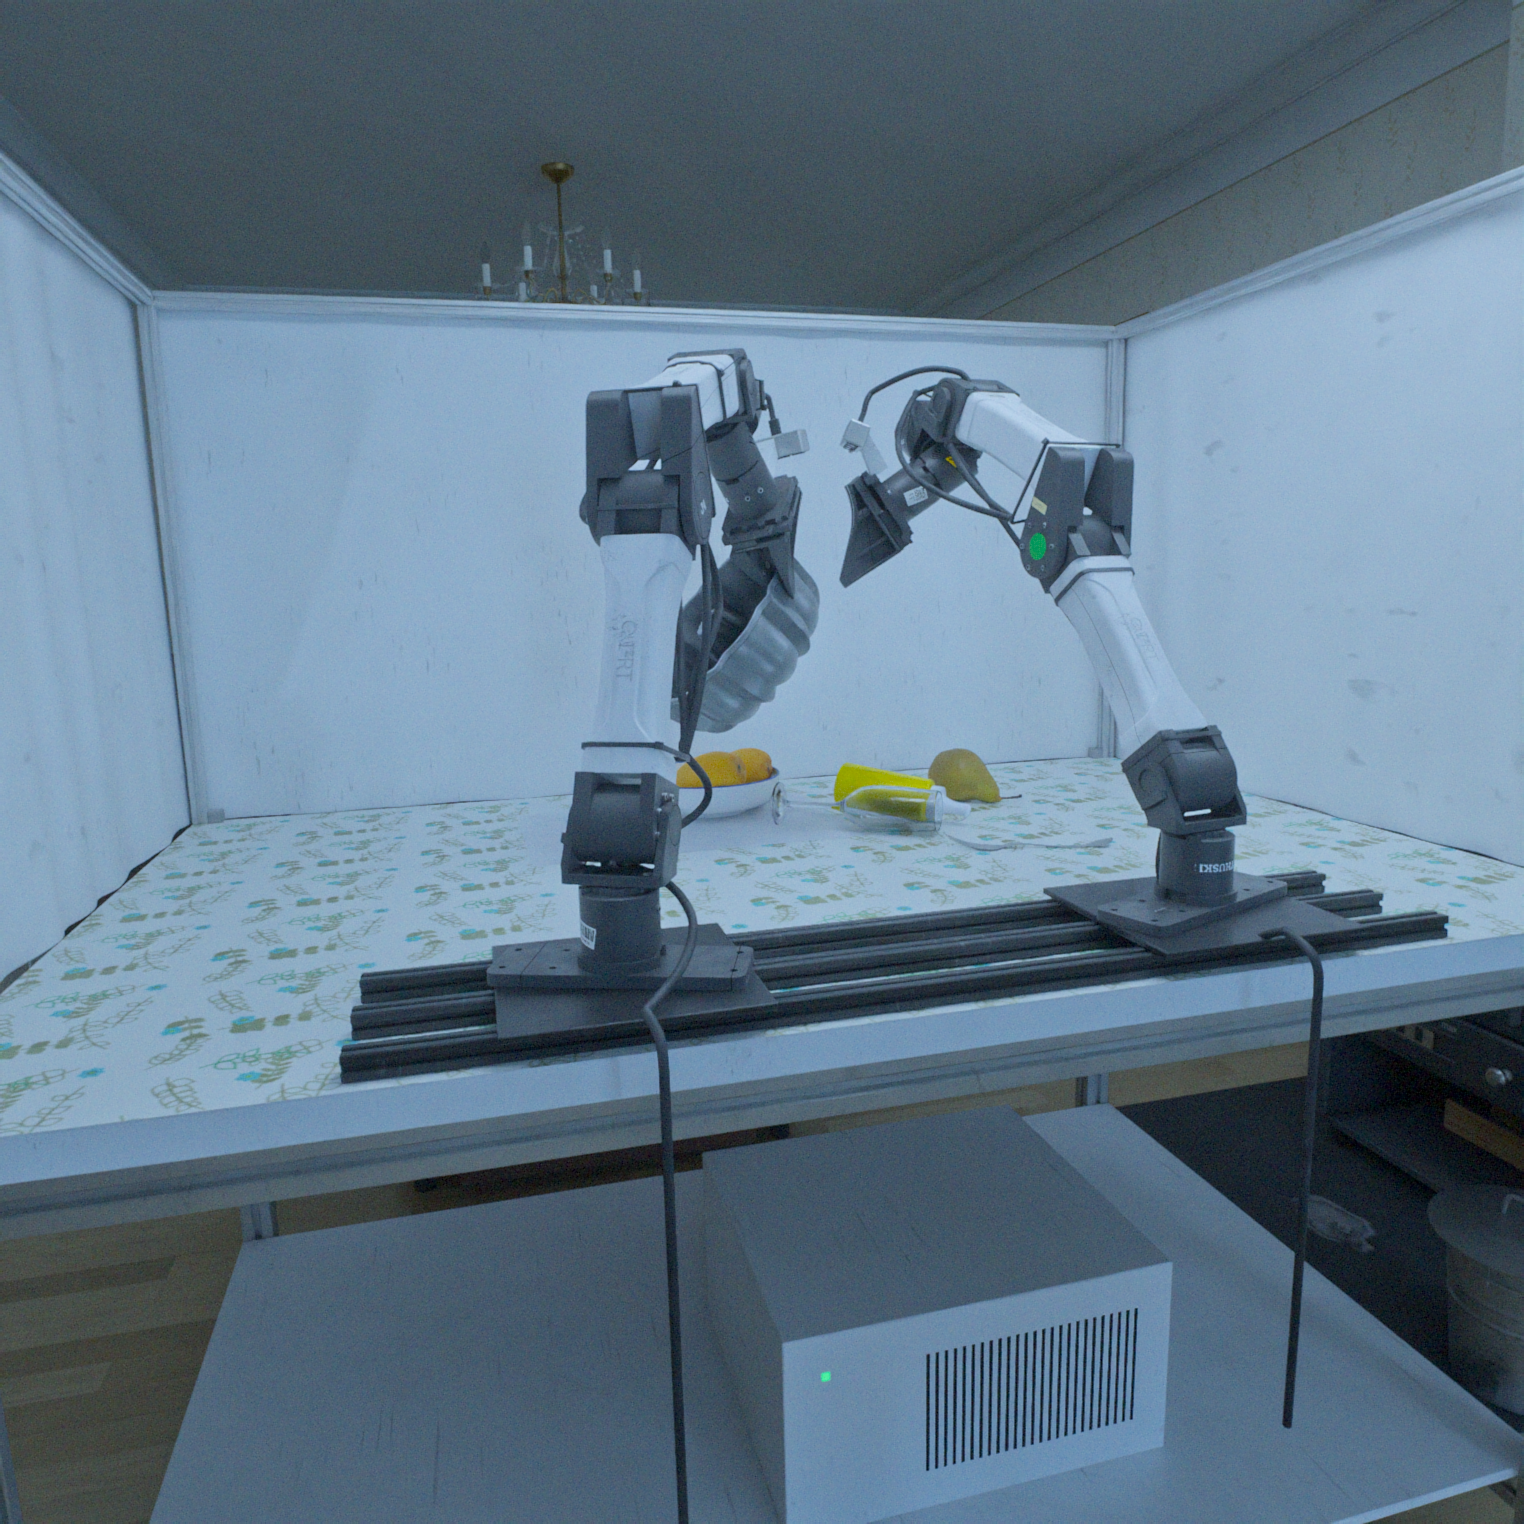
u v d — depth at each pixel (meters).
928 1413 1.107
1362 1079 2.254
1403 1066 2.277
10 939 0.958
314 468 1.540
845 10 2.621
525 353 1.590
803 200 3.960
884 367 1.730
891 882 1.174
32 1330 1.775
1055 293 4.304
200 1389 1.317
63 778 1.083
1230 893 0.952
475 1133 0.752
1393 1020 0.952
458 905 1.128
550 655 1.666
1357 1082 2.252
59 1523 1.400
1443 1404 1.244
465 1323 1.429
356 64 2.827
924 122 3.292
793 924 1.041
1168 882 0.965
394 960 0.966
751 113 3.200
